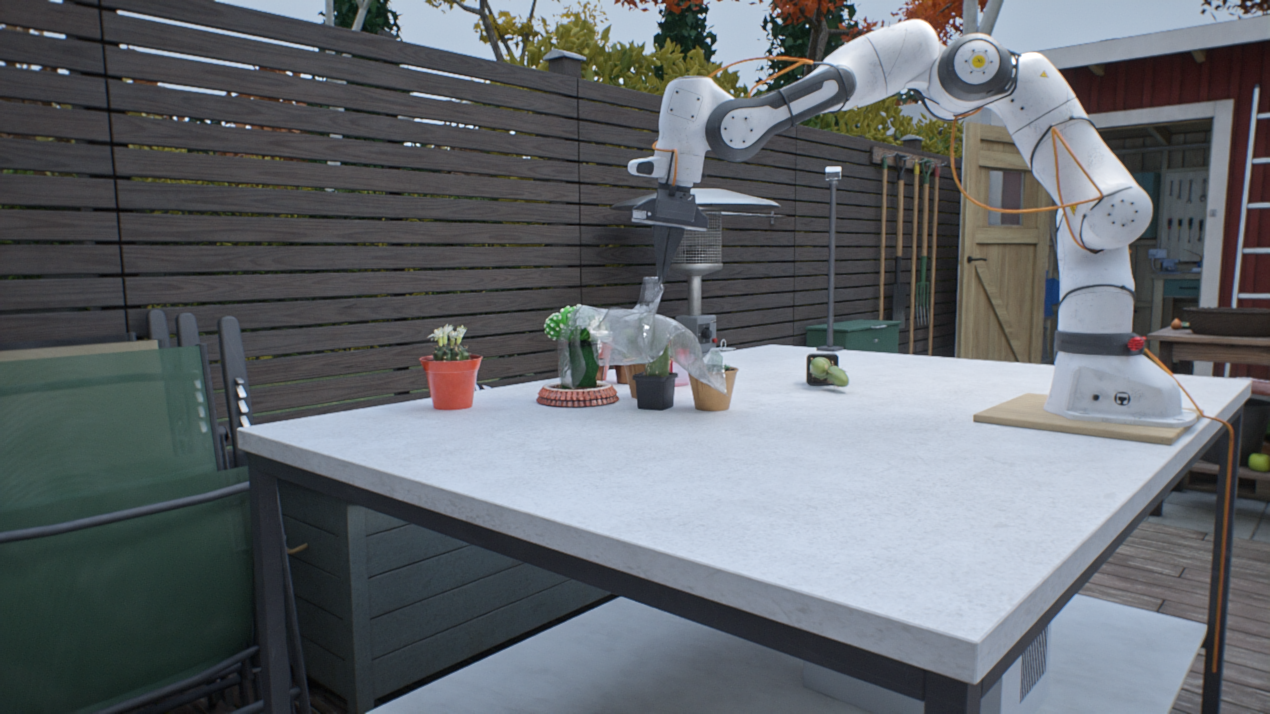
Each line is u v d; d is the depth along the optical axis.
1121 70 5.829
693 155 1.478
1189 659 1.826
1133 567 2.977
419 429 1.431
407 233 2.656
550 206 3.100
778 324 4.346
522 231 3.009
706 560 0.808
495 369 2.963
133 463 1.679
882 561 0.802
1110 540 0.948
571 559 0.939
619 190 3.371
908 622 0.671
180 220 2.156
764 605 0.760
